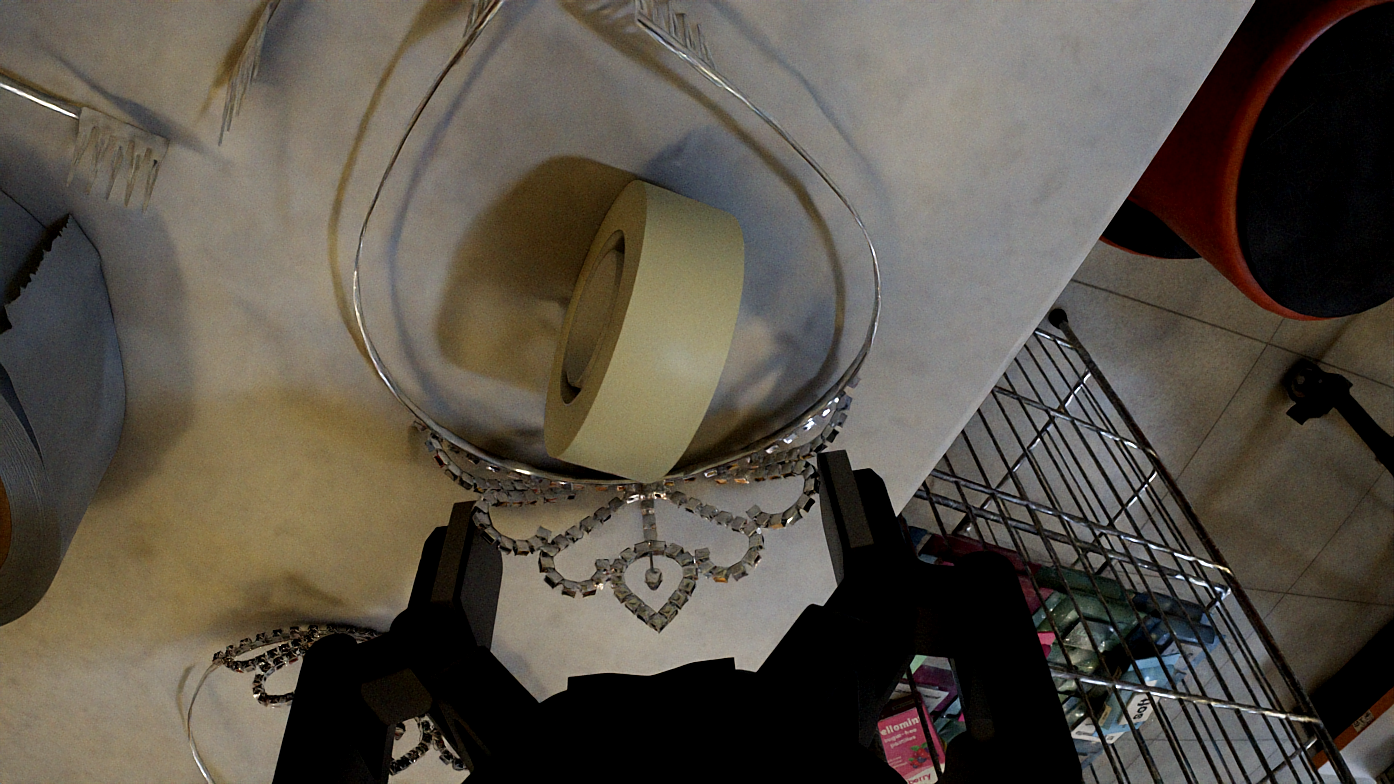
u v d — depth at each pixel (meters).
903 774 0.740
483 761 0.162
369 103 0.182
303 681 0.179
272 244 0.198
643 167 0.198
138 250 0.194
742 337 0.226
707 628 0.287
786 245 0.212
